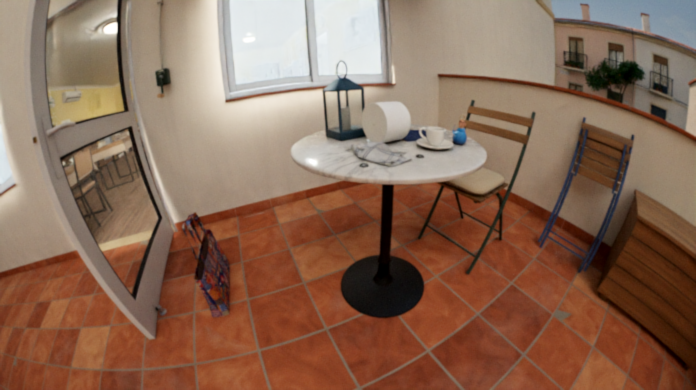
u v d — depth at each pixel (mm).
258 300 1018
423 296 992
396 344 782
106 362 485
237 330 848
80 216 477
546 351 558
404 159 561
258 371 677
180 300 963
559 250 1064
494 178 942
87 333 569
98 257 535
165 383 528
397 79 1893
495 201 1709
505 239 1272
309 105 1674
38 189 743
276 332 856
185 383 559
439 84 2100
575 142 1039
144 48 964
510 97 1445
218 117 1418
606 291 602
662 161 411
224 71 1319
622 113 640
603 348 404
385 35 1712
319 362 729
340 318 924
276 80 1568
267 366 702
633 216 542
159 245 1191
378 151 590
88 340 535
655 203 456
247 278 1152
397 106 672
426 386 595
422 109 2139
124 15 742
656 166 462
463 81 1821
